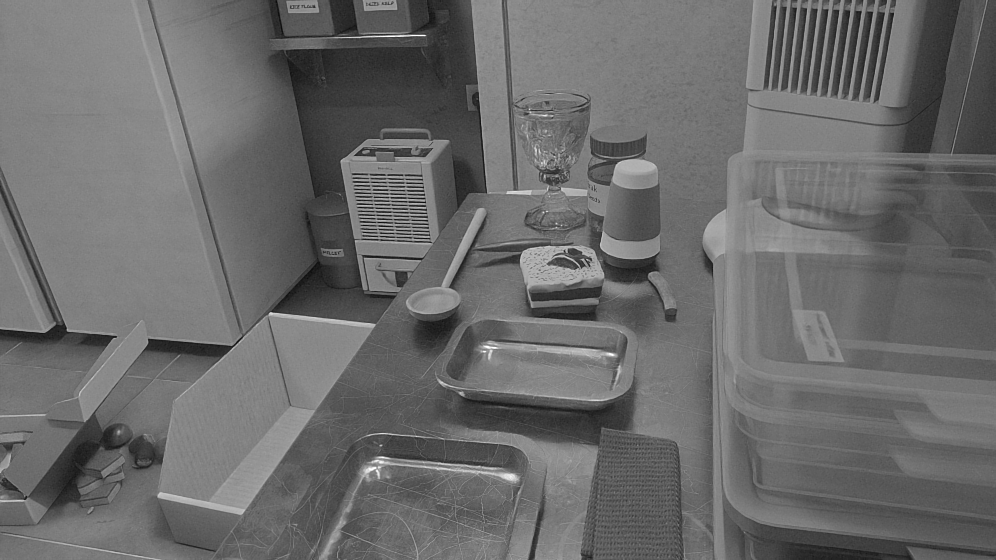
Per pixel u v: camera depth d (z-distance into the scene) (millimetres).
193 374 2259
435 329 738
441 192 2385
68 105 1979
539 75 1377
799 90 695
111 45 1860
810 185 723
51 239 2228
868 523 407
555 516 516
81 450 1893
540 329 690
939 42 664
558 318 739
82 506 1793
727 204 947
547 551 490
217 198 2147
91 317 2349
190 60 1999
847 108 671
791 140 718
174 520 1633
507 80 1405
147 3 1832
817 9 671
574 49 1339
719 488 512
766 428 483
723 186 1395
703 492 526
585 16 1307
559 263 742
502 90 1408
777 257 676
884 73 640
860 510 418
